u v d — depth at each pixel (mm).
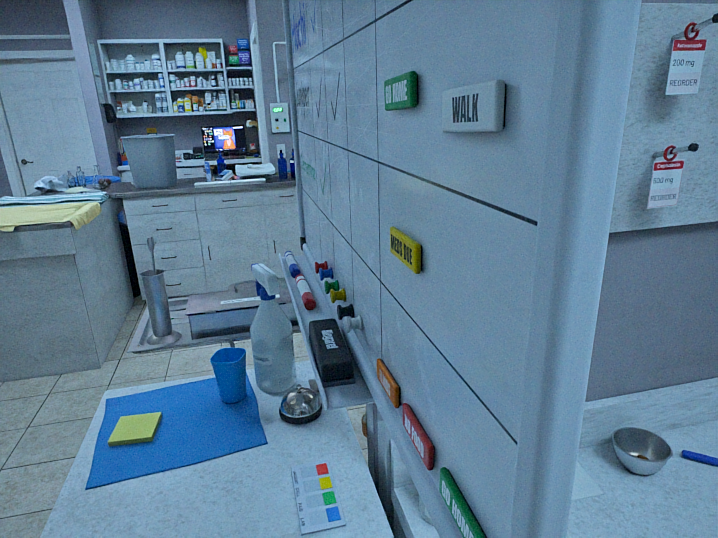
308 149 829
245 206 3821
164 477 805
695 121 689
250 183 3744
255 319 999
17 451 2285
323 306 750
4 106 5548
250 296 1289
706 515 696
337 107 562
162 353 3151
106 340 3165
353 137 501
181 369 2948
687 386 861
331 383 536
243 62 5496
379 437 794
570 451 204
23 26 5226
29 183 5845
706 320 837
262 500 751
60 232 2679
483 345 262
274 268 4023
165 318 1221
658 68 649
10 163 5589
